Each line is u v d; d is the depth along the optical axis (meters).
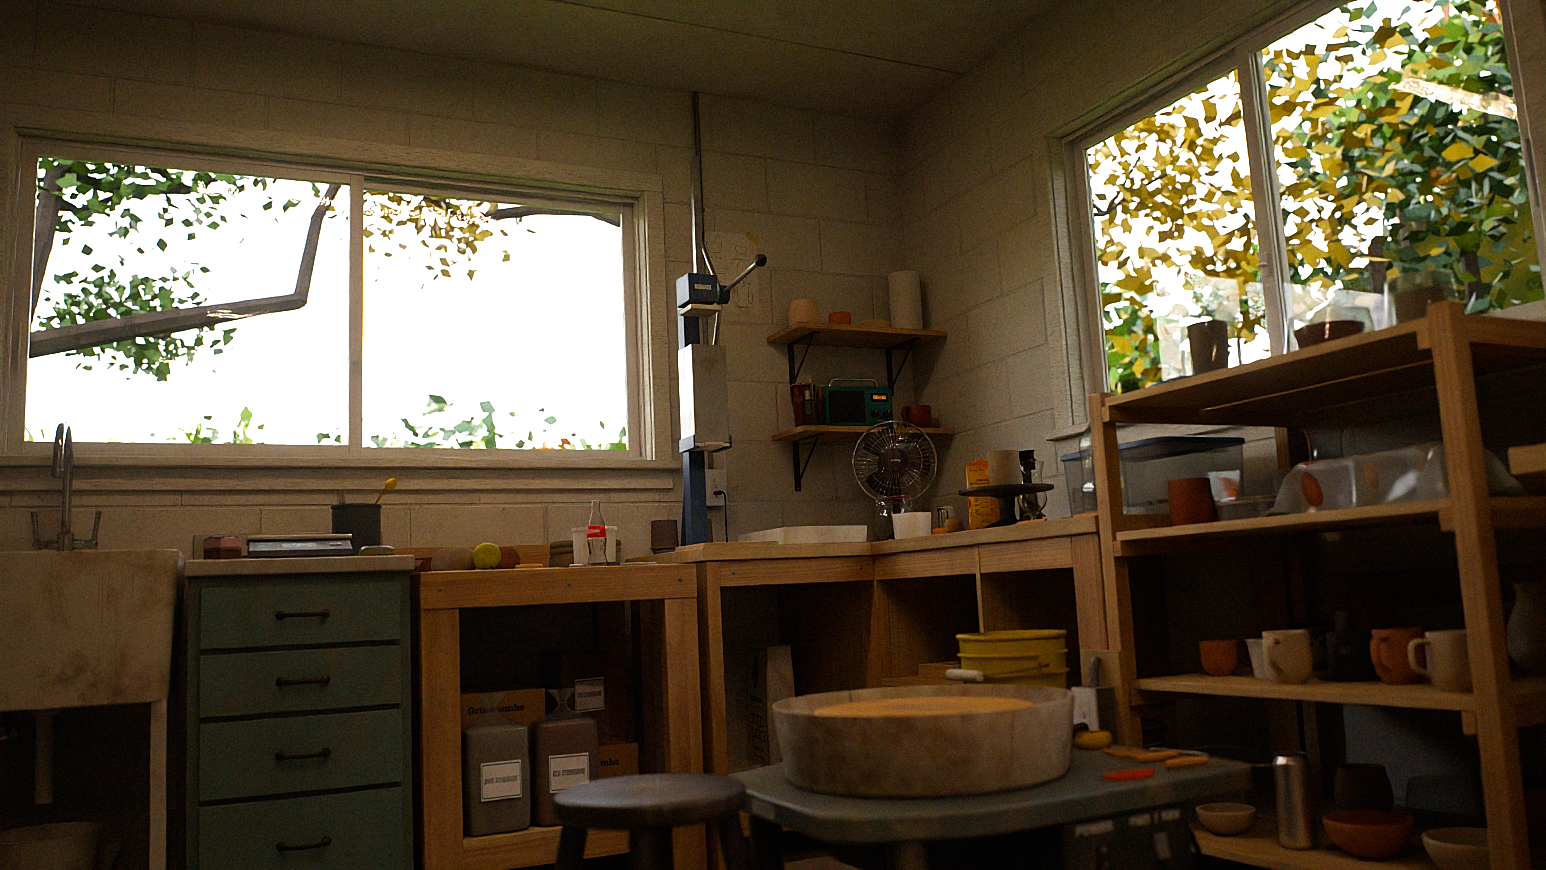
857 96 4.049
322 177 3.417
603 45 3.582
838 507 3.954
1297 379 2.155
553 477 3.526
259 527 3.161
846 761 1.542
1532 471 1.575
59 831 2.666
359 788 2.598
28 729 2.857
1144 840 1.523
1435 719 2.323
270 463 3.155
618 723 3.467
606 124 3.785
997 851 1.568
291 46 3.381
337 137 3.388
